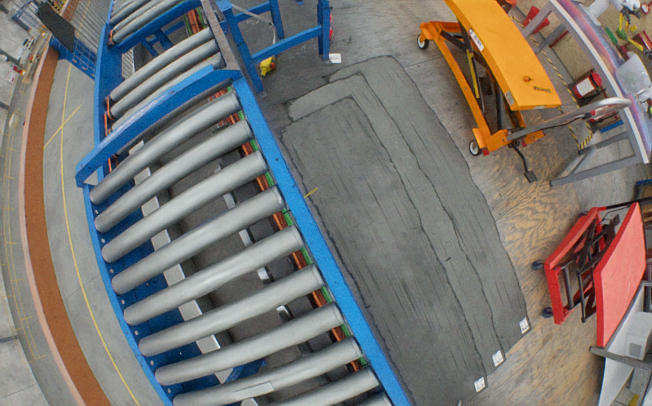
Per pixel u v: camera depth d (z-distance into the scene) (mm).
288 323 426
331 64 1408
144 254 596
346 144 1328
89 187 455
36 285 286
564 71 1473
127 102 586
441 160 1323
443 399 1130
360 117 1348
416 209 1284
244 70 1407
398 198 1288
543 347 1156
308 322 414
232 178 447
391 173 1306
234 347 413
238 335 1203
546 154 1342
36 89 363
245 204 441
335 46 1429
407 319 1208
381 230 1270
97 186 444
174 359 494
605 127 1294
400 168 1312
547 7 633
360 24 1461
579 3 567
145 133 578
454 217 1281
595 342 1119
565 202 1295
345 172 1309
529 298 1212
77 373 285
